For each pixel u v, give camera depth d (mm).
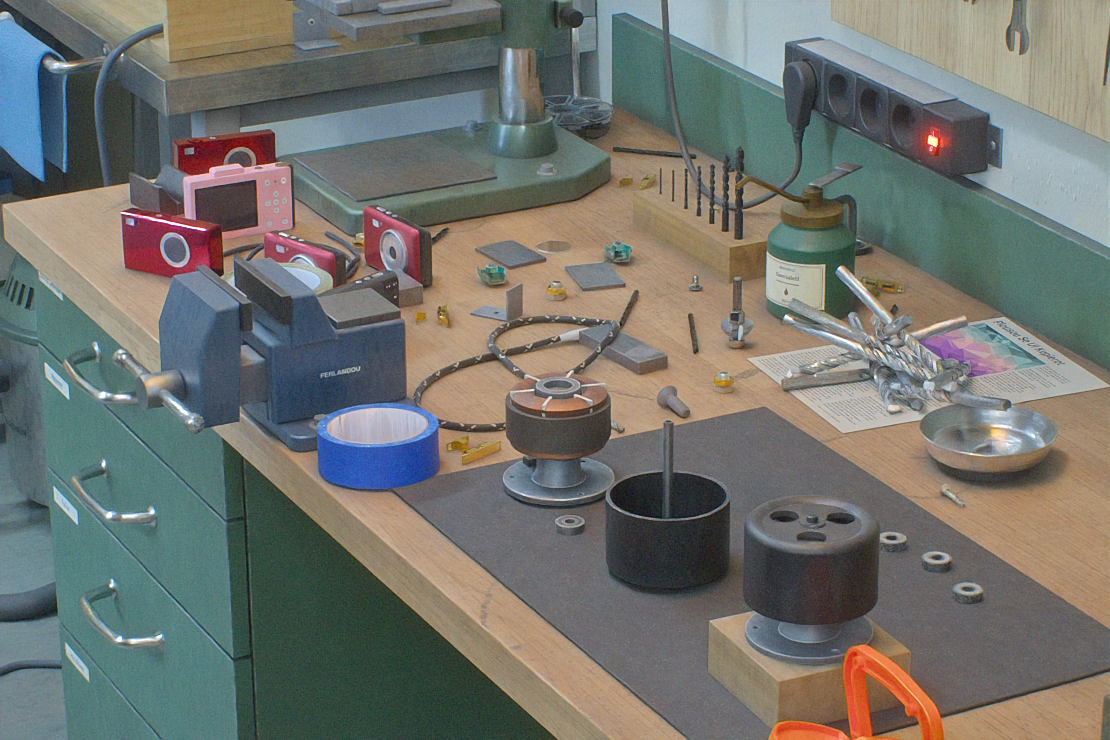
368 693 2922
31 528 4356
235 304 2517
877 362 2689
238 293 2533
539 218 3091
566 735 2181
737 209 2915
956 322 2690
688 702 2158
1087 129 2668
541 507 2457
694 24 3279
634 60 3370
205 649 2908
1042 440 2538
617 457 2545
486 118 3762
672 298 2885
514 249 2997
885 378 2663
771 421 2610
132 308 2873
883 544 2375
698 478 2364
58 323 3130
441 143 3211
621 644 2240
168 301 2578
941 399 2589
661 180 3042
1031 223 2774
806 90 3000
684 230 2976
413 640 2925
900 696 1975
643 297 2888
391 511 2459
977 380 2695
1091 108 2658
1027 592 2310
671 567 2303
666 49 3157
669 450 2313
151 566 3005
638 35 3352
